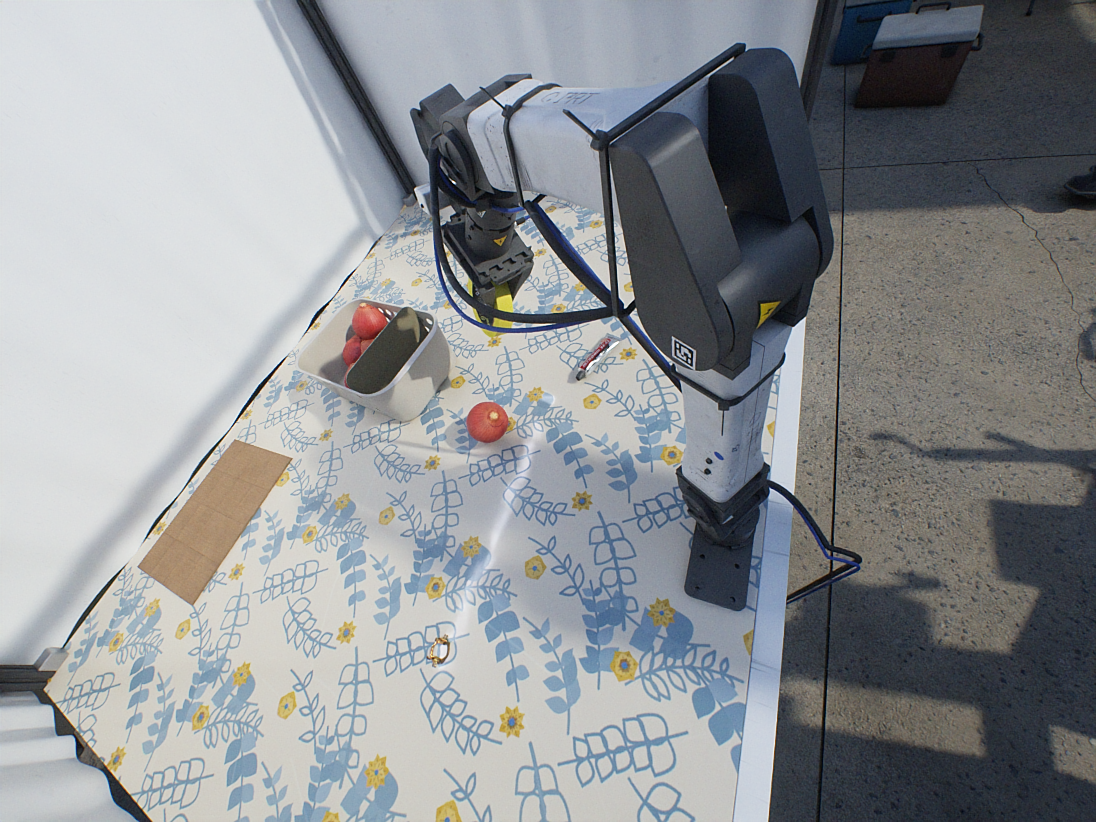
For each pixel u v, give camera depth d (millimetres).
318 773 484
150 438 786
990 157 1887
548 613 510
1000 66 2227
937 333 1501
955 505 1199
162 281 759
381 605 578
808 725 1037
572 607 506
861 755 980
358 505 686
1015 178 1781
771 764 382
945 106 2172
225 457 848
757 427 306
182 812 502
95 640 690
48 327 634
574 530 558
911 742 967
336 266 1092
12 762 526
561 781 417
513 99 265
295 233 975
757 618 448
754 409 281
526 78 290
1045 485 1161
